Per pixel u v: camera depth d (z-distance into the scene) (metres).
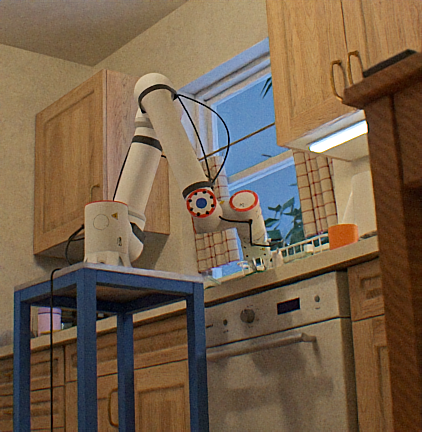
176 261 3.942
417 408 0.900
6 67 4.609
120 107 4.108
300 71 3.044
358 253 2.262
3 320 4.113
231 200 2.584
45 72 4.734
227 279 3.605
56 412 3.355
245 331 2.562
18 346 2.425
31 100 4.626
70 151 4.213
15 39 4.602
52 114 4.437
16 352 2.427
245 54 3.908
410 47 2.667
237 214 2.562
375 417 2.133
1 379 3.762
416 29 2.659
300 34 3.083
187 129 4.177
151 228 3.972
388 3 2.775
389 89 1.034
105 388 3.111
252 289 2.566
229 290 2.635
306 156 3.467
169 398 2.813
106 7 4.338
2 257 4.227
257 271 2.635
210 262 3.847
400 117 1.026
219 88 4.148
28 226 4.364
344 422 2.184
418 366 0.917
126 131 4.080
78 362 2.176
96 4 4.309
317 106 2.938
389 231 0.992
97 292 2.532
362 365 2.210
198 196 2.491
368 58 2.803
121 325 2.647
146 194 2.702
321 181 3.389
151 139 2.736
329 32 2.966
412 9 2.697
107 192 3.910
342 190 3.234
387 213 1.000
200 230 2.587
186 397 2.742
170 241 4.010
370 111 1.057
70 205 4.107
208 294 2.709
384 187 1.013
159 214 4.023
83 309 2.210
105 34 4.584
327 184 3.371
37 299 2.446
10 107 4.541
